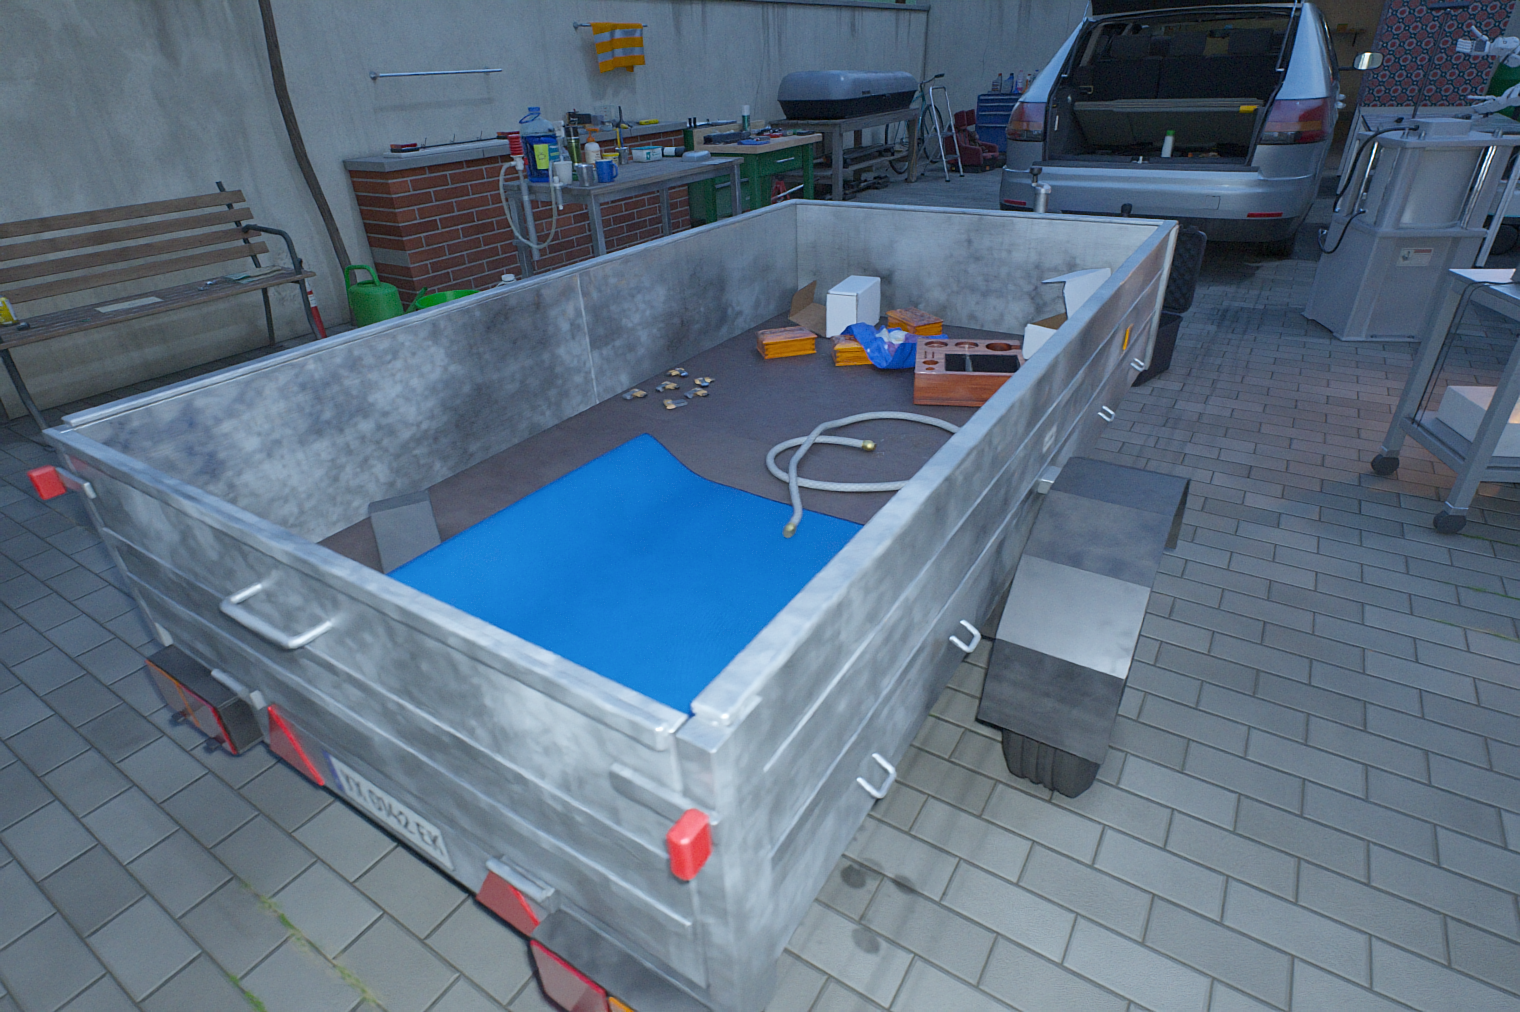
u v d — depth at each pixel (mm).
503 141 4815
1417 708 1655
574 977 880
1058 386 1298
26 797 1594
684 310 2204
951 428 1752
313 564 757
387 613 712
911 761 1585
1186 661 1808
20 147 3265
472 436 1694
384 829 1492
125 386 3763
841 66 8495
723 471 1639
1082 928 1272
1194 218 4410
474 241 4785
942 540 940
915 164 8433
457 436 1661
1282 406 3031
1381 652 1809
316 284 4398
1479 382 3160
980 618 1213
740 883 636
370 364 1461
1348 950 1224
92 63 3393
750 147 4462
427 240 4523
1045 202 2740
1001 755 1589
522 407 1792
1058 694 1177
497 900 943
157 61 3577
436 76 4702
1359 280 3538
